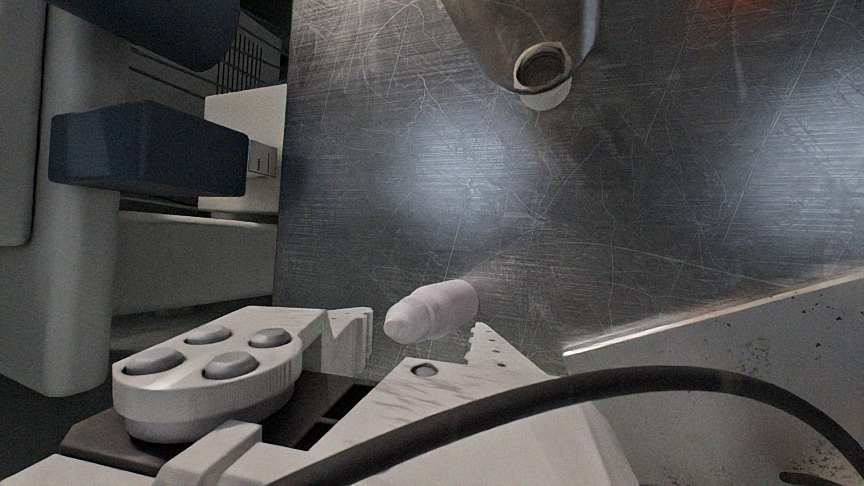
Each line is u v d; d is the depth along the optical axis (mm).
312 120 241
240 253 587
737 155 148
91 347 275
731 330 138
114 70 278
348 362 101
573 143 174
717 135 151
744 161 147
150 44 252
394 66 216
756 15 147
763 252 144
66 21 260
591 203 170
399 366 54
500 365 75
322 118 238
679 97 157
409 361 56
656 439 147
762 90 146
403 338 130
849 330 125
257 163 584
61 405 422
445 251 200
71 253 263
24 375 271
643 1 164
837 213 136
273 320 63
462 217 196
